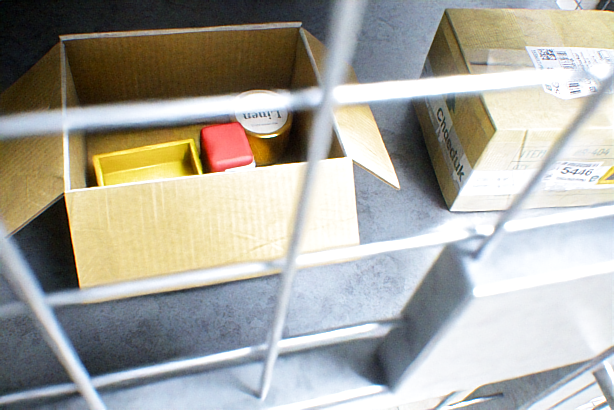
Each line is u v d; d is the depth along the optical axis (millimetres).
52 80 562
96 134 683
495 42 657
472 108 621
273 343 152
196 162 598
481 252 138
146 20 818
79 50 599
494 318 153
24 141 552
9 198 533
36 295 103
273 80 704
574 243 148
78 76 626
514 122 586
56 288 579
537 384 291
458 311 144
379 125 765
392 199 699
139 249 502
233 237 521
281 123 659
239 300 599
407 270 646
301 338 167
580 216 143
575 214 142
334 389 199
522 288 140
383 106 786
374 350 209
